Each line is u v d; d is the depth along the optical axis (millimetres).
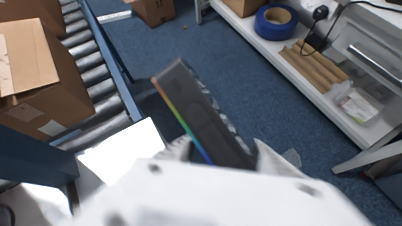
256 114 1466
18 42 528
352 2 651
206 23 2005
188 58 1783
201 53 1804
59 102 511
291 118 1433
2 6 647
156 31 1991
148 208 73
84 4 926
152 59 1804
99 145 563
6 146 346
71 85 535
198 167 107
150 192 82
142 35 1974
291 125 1406
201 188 88
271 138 1368
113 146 559
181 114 191
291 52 1400
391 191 1022
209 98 204
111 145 561
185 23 2025
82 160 544
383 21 609
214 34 1918
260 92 1559
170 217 69
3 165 348
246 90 1576
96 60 748
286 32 1451
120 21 2105
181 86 190
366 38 719
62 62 572
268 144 1348
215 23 1997
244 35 1600
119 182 88
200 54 1799
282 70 1394
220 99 1549
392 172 1026
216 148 186
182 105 191
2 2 640
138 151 547
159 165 106
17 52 506
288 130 1389
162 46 1879
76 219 65
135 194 80
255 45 1533
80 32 816
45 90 466
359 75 1319
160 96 1597
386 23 605
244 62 1721
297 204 82
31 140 415
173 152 153
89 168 532
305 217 75
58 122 558
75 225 63
